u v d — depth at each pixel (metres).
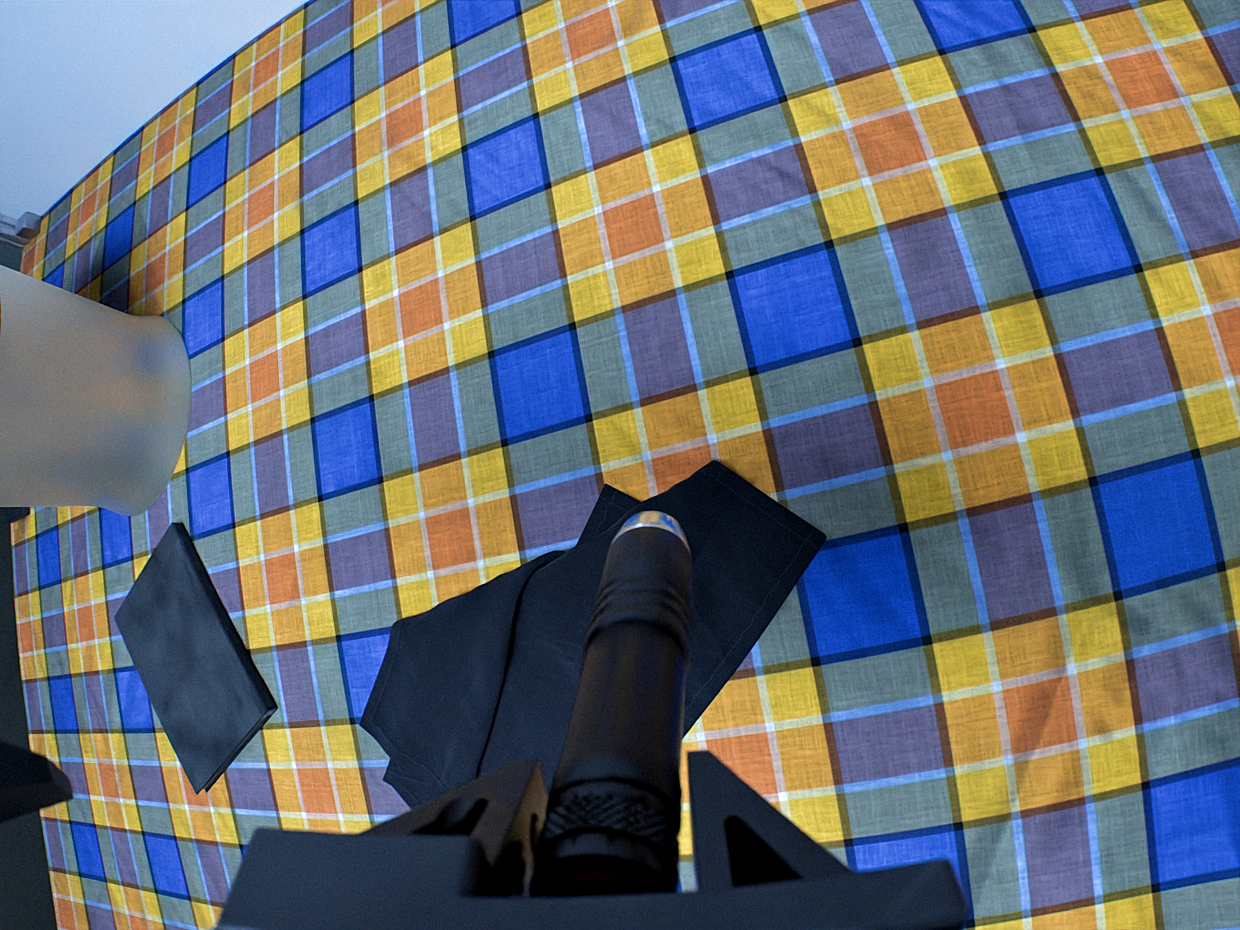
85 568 0.701
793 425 0.438
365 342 0.566
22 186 0.777
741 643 0.434
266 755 0.569
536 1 0.546
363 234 0.581
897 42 0.435
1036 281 0.393
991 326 0.401
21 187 0.778
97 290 0.748
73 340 0.530
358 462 0.556
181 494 0.638
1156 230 0.367
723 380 0.457
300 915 0.072
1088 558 0.369
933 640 0.396
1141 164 0.372
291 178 0.627
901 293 0.422
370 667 0.534
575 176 0.511
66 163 0.769
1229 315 0.347
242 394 0.617
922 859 0.382
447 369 0.533
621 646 0.149
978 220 0.408
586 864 0.100
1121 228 0.375
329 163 0.609
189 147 0.706
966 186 0.412
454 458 0.523
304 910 0.073
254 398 0.610
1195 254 0.357
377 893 0.076
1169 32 0.367
